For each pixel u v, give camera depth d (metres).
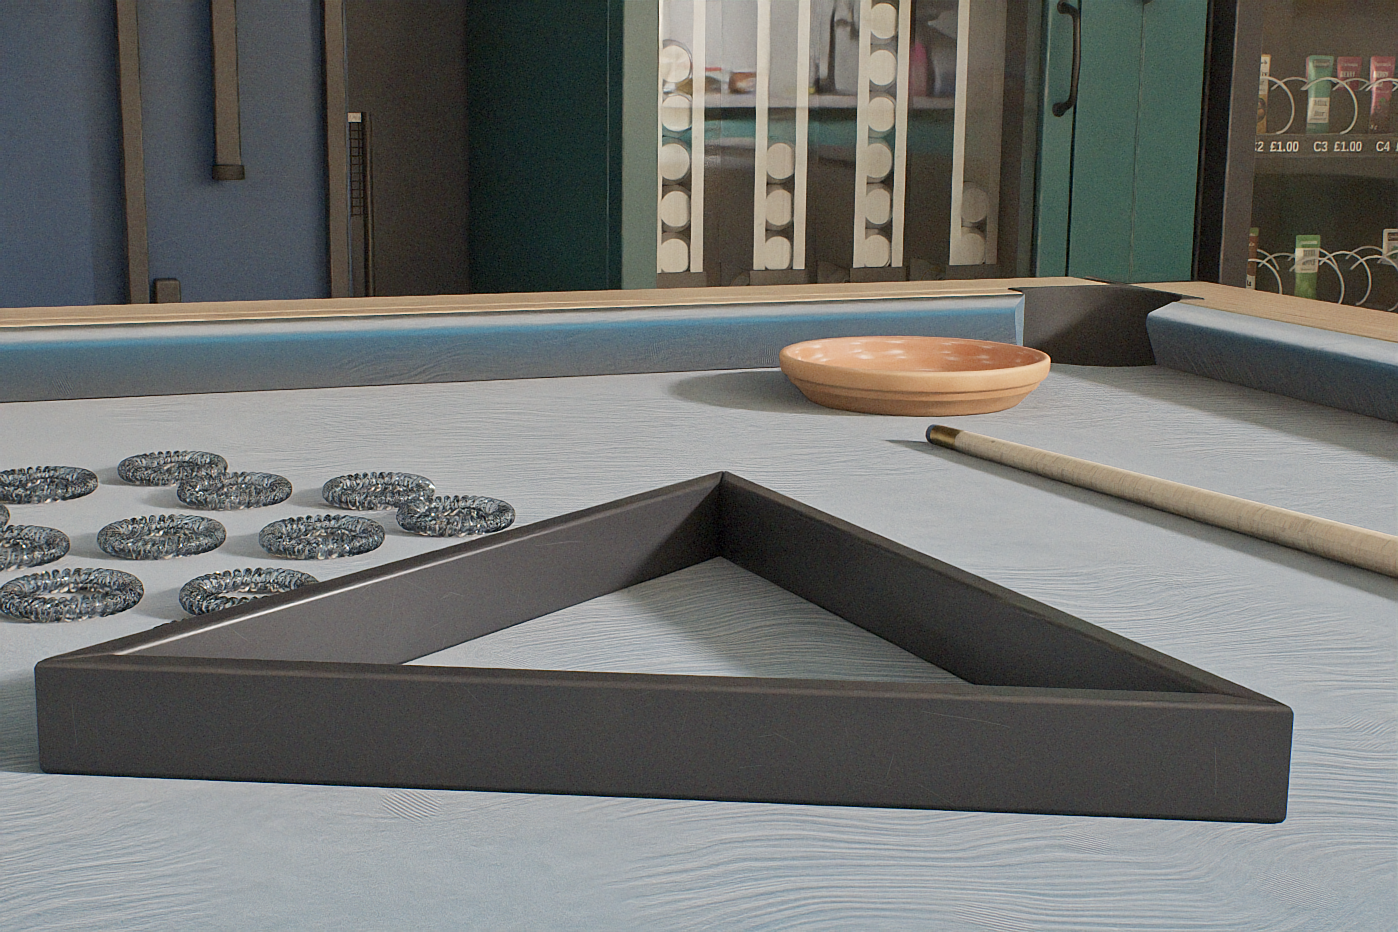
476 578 0.649
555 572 0.684
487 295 1.305
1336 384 1.123
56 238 2.430
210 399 1.132
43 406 1.102
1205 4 2.771
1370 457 0.996
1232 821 0.500
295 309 1.215
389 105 3.184
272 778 0.519
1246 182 2.852
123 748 0.521
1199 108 2.800
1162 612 0.699
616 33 2.491
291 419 1.069
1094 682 0.552
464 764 0.514
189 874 0.460
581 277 2.688
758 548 0.739
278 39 2.483
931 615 0.629
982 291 1.366
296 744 0.517
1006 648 0.591
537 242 2.875
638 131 2.500
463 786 0.515
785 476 0.931
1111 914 0.444
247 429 1.038
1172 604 0.710
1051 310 1.400
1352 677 0.624
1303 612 0.701
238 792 0.513
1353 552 0.761
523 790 0.514
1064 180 2.741
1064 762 0.500
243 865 0.466
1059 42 2.697
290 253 2.538
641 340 1.225
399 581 0.618
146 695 0.518
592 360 1.226
